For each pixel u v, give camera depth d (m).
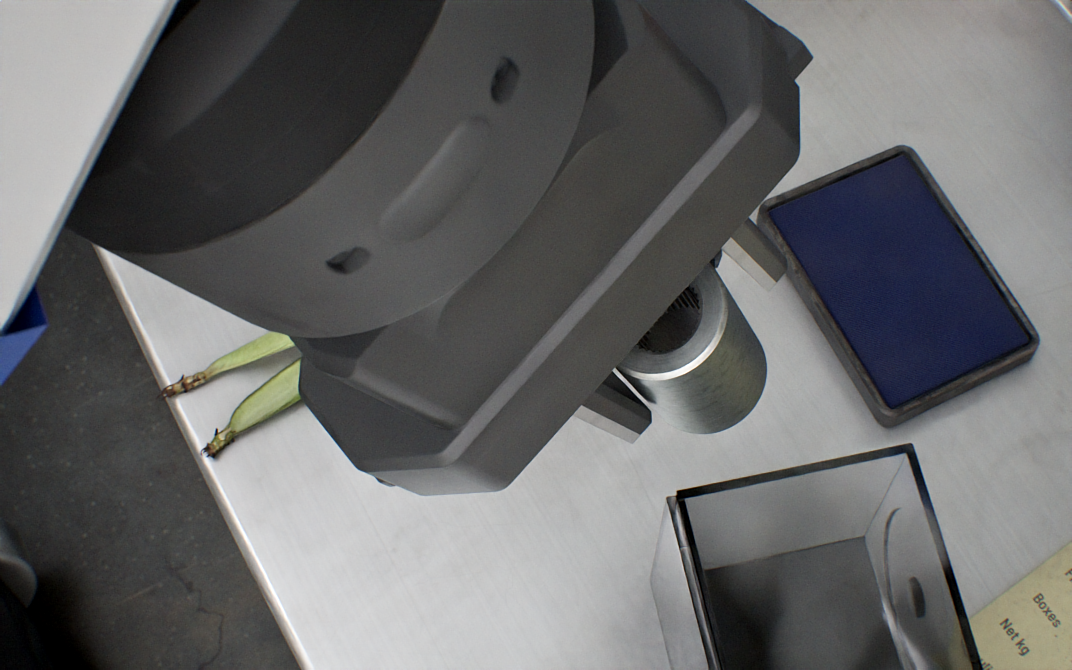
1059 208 0.617
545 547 0.551
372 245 0.232
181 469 1.542
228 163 0.205
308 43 0.197
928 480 0.563
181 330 0.591
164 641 1.460
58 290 1.636
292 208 0.218
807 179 0.623
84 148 0.169
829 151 0.629
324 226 0.224
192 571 1.493
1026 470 0.564
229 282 0.236
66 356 1.600
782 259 0.374
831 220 0.601
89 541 1.506
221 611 1.474
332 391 0.325
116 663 1.449
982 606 0.540
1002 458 0.566
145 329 0.591
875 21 0.661
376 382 0.283
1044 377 0.582
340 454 0.567
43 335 1.611
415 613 0.540
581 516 0.557
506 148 0.235
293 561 0.548
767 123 0.302
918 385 0.569
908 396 0.567
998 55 0.653
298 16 0.194
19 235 0.171
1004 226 0.613
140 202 0.208
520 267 0.287
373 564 0.548
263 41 0.193
